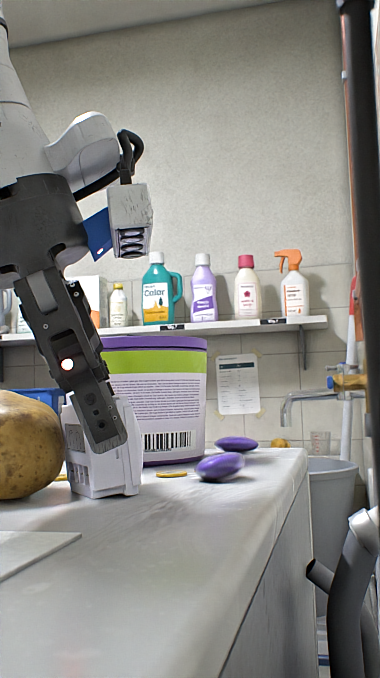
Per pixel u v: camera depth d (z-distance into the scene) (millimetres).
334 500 1135
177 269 2311
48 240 366
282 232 2231
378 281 140
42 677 130
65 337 364
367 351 140
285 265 2218
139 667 134
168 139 2363
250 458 575
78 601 179
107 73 2446
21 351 2424
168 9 2333
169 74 2384
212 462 417
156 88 2392
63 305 332
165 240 2331
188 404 549
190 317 2277
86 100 2457
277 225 2237
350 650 443
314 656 623
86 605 176
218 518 295
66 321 333
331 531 1133
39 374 2398
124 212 361
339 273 2166
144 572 207
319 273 2182
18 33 2454
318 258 2193
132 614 167
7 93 381
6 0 2251
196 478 445
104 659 139
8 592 190
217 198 2298
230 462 418
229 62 2332
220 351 2240
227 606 189
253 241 2253
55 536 258
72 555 233
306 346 2171
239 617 206
